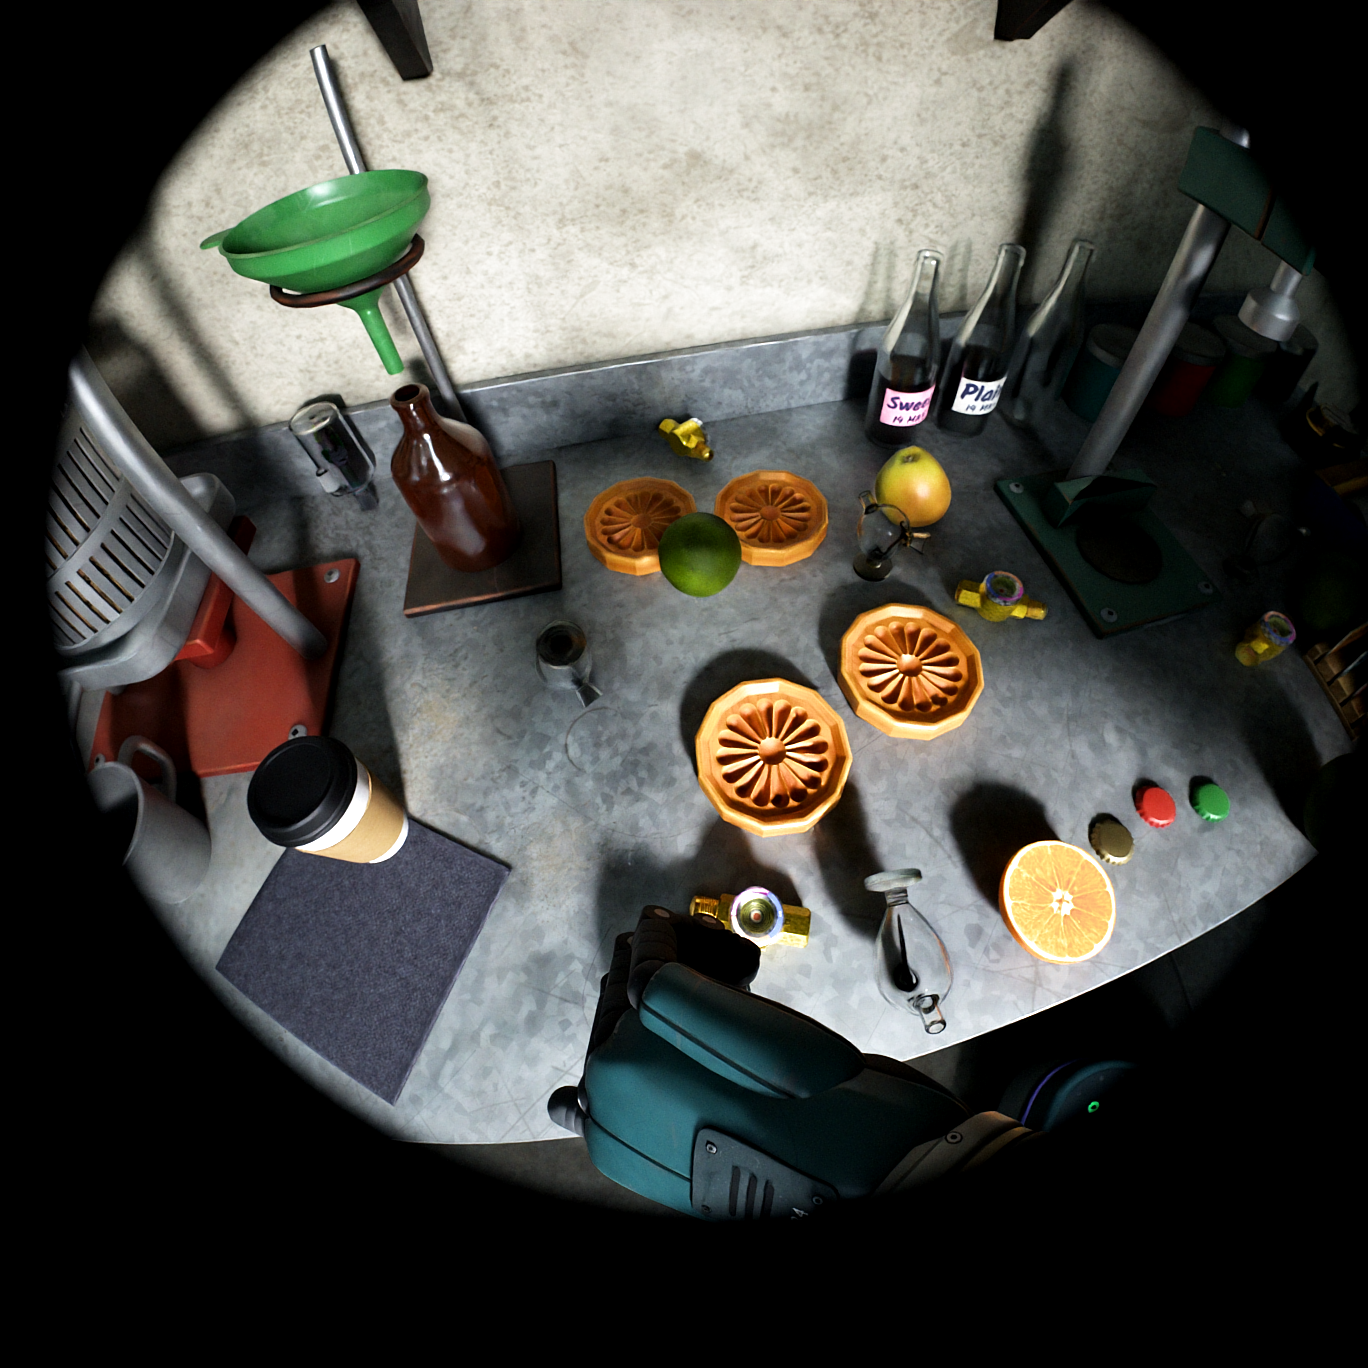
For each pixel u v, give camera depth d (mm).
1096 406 629
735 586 515
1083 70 455
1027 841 371
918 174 513
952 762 409
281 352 506
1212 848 354
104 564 312
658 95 425
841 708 439
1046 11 367
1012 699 437
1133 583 484
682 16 386
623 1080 141
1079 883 325
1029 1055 883
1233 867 344
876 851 373
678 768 414
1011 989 316
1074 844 367
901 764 410
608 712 443
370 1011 313
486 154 430
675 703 446
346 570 527
